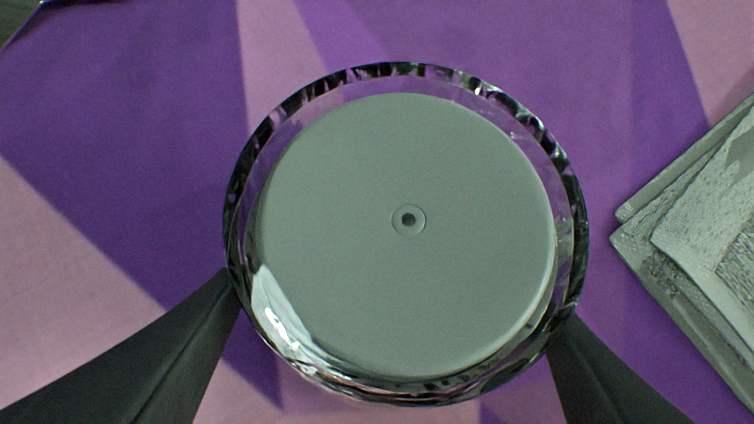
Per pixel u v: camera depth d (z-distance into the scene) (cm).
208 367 8.6
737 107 19.7
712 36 21.2
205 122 18.3
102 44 19.4
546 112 19.2
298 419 14.9
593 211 17.8
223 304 9.2
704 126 19.4
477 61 19.9
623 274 17.1
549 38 20.5
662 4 21.7
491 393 15.5
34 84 18.6
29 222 16.7
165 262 16.4
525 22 20.8
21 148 17.6
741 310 15.5
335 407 15.1
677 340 16.3
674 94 19.9
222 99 18.7
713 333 15.9
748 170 17.5
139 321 15.7
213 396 15.0
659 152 18.9
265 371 15.4
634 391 7.6
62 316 15.6
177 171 17.6
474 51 20.1
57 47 19.3
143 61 19.2
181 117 18.4
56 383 6.4
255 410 15.0
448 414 15.2
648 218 17.4
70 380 6.5
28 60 19.0
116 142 17.9
